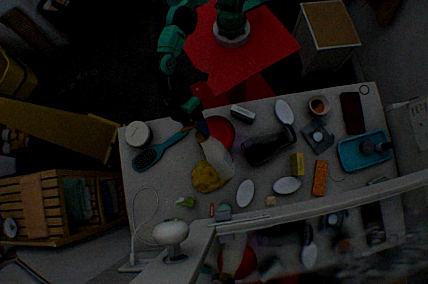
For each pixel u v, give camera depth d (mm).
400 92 1127
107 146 1596
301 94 805
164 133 846
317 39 1229
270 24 885
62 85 1925
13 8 1325
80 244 1012
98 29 1923
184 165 821
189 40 916
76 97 1883
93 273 592
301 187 762
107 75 1871
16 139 1362
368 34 1296
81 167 1786
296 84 1667
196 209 795
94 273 592
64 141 1204
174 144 835
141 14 1921
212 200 793
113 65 1877
